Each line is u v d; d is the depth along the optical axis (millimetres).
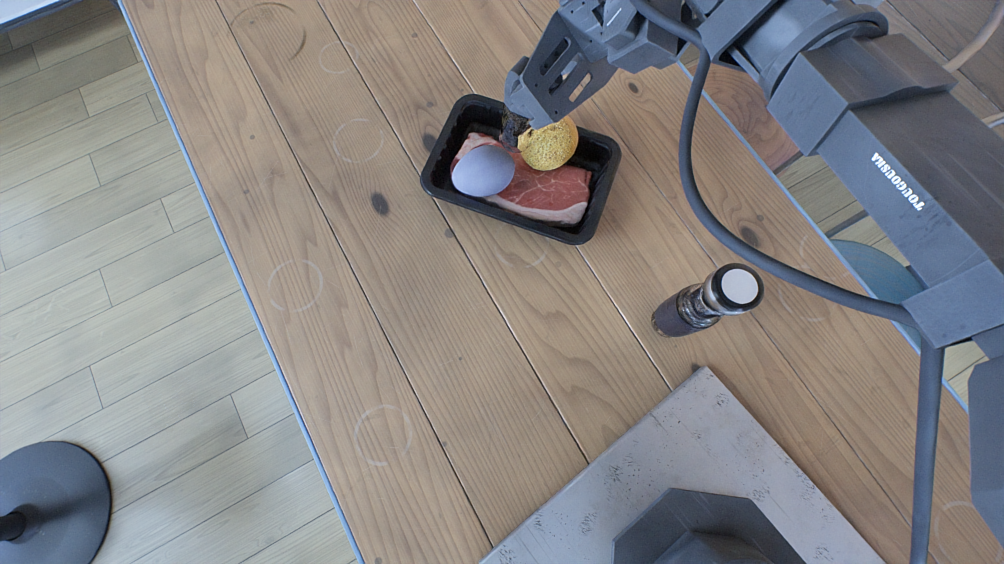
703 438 471
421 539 459
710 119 593
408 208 561
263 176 575
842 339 512
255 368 1552
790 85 179
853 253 847
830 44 171
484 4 648
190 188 1744
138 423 1505
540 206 533
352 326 521
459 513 466
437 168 542
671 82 609
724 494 456
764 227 550
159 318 1604
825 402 493
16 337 1589
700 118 593
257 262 543
